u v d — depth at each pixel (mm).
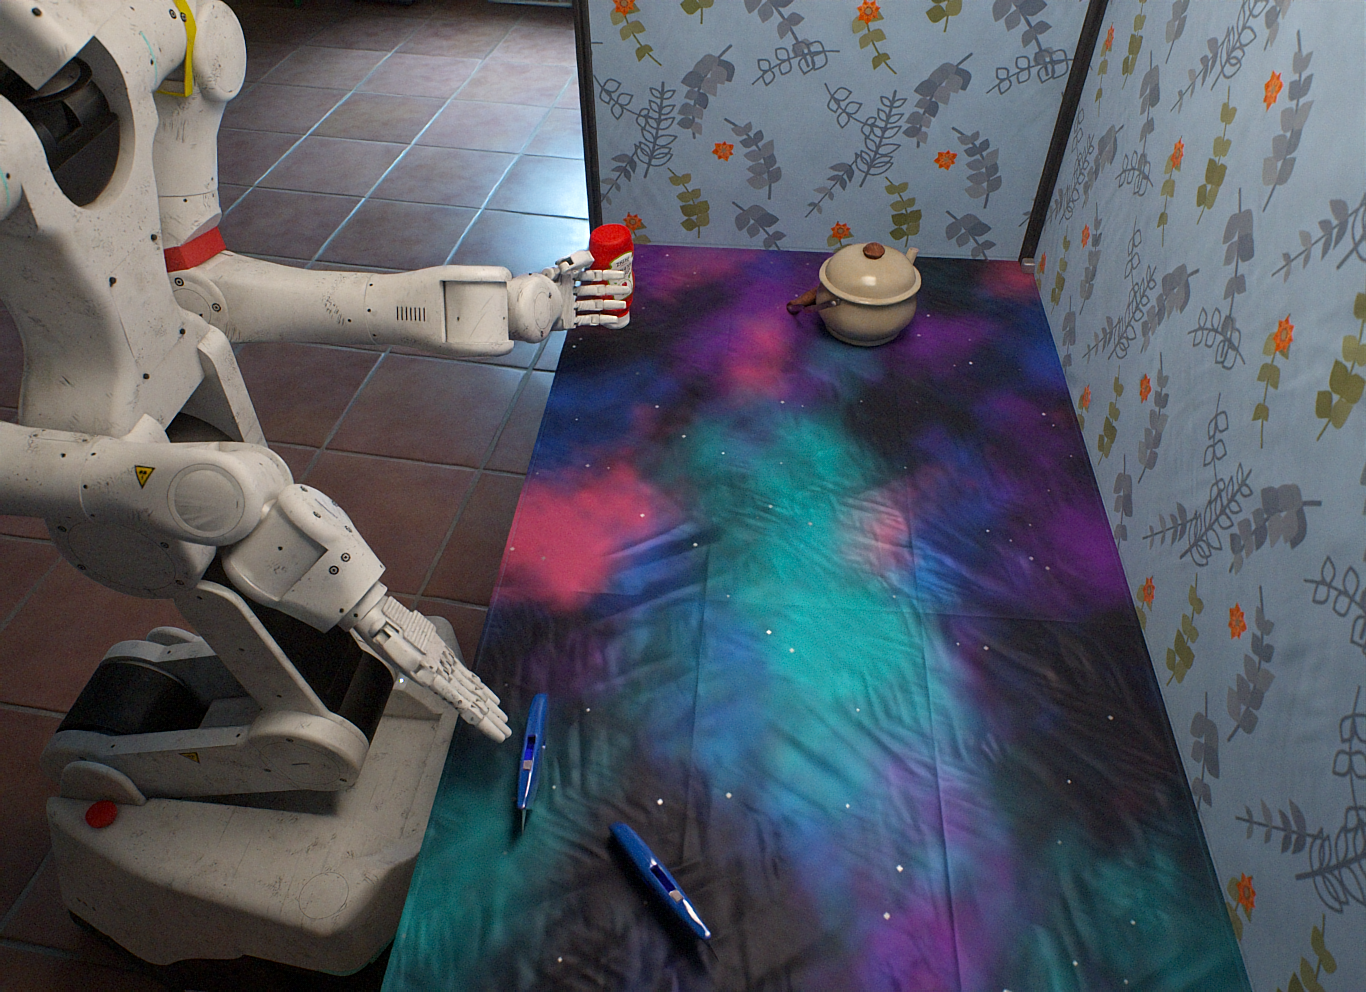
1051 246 1548
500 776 984
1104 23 1365
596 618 1125
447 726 1590
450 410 2646
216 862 1370
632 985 847
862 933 879
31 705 1989
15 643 2096
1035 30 1406
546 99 4036
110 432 924
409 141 3760
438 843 935
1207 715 955
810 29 1426
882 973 855
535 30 4566
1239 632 904
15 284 849
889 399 1406
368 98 4031
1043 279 1581
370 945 1398
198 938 1421
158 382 971
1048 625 1123
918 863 925
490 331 1088
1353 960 716
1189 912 895
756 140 1551
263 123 3861
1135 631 1119
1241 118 957
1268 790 841
